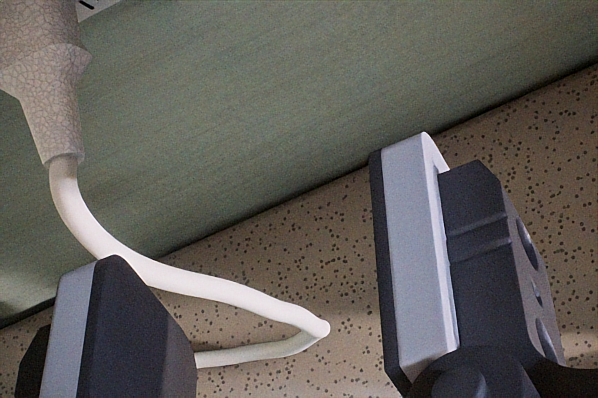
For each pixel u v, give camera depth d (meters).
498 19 0.463
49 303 0.585
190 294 0.361
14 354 0.579
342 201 0.535
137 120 0.455
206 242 0.555
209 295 0.368
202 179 0.513
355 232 0.530
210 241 0.554
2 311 0.578
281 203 0.557
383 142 0.530
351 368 0.520
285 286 0.537
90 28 0.395
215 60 0.433
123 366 0.169
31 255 0.533
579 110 0.506
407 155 0.163
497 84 0.511
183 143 0.481
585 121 0.504
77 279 0.175
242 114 0.473
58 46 0.326
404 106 0.505
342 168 0.542
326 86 0.472
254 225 0.548
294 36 0.433
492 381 0.133
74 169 0.323
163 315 0.185
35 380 0.171
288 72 0.454
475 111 0.528
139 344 0.175
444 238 0.156
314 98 0.478
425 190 0.158
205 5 0.401
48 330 0.177
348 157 0.533
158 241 0.557
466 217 0.158
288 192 0.548
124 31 0.401
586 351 0.487
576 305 0.492
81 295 0.172
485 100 0.521
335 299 0.528
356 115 0.500
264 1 0.408
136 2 0.389
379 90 0.487
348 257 0.529
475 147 0.519
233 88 0.454
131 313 0.176
